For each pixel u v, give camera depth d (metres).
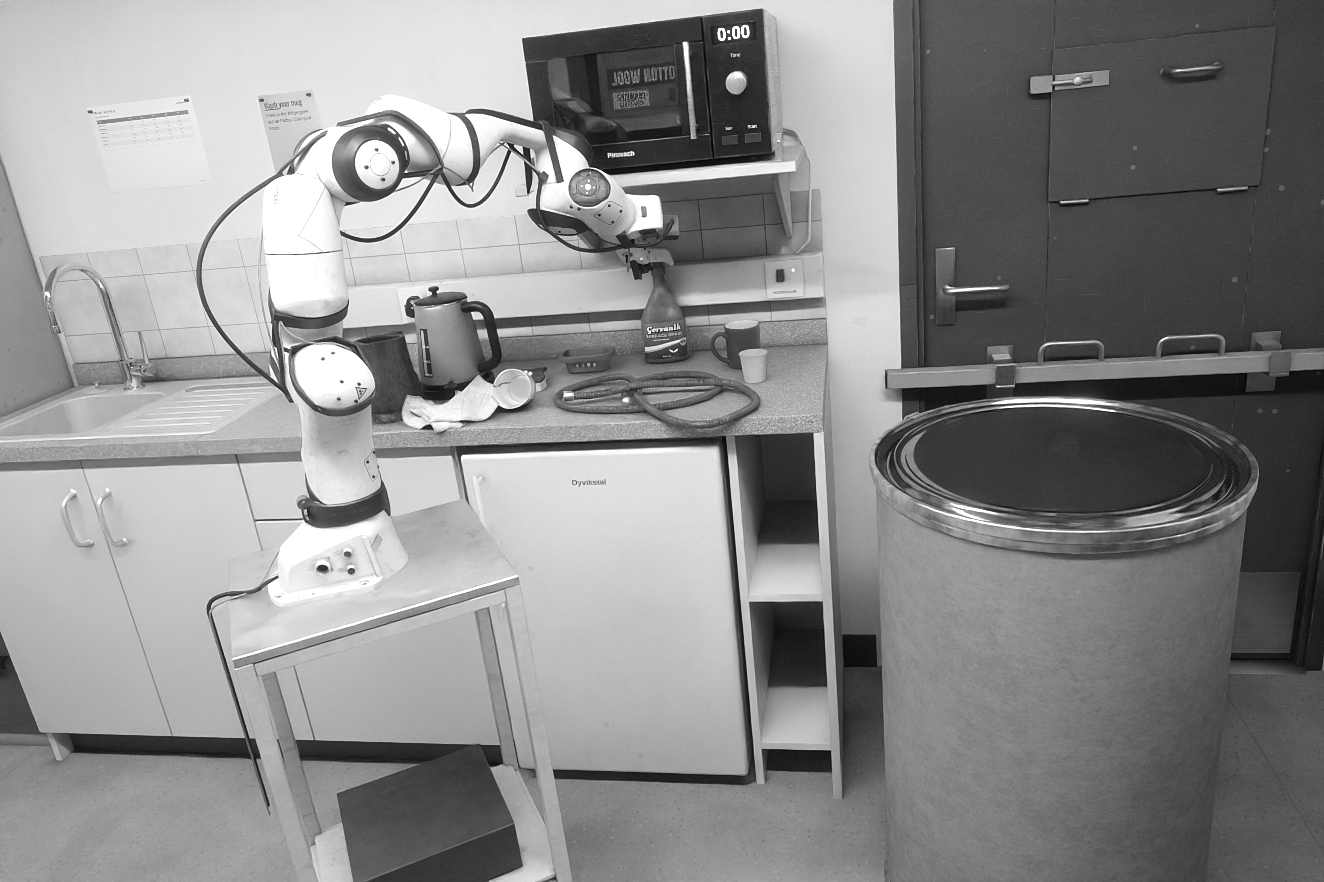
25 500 2.263
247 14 2.267
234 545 2.205
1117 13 1.989
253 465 2.118
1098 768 1.433
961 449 1.613
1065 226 2.152
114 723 2.472
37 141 2.475
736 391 2.018
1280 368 2.094
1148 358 2.161
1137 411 1.710
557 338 2.405
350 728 2.341
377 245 2.409
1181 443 1.542
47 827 2.330
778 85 2.054
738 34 1.758
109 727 2.480
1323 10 1.926
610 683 2.152
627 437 1.916
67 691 2.460
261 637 1.424
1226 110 2.011
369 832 1.735
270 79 2.313
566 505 2.010
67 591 2.341
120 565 2.283
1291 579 2.348
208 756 2.530
